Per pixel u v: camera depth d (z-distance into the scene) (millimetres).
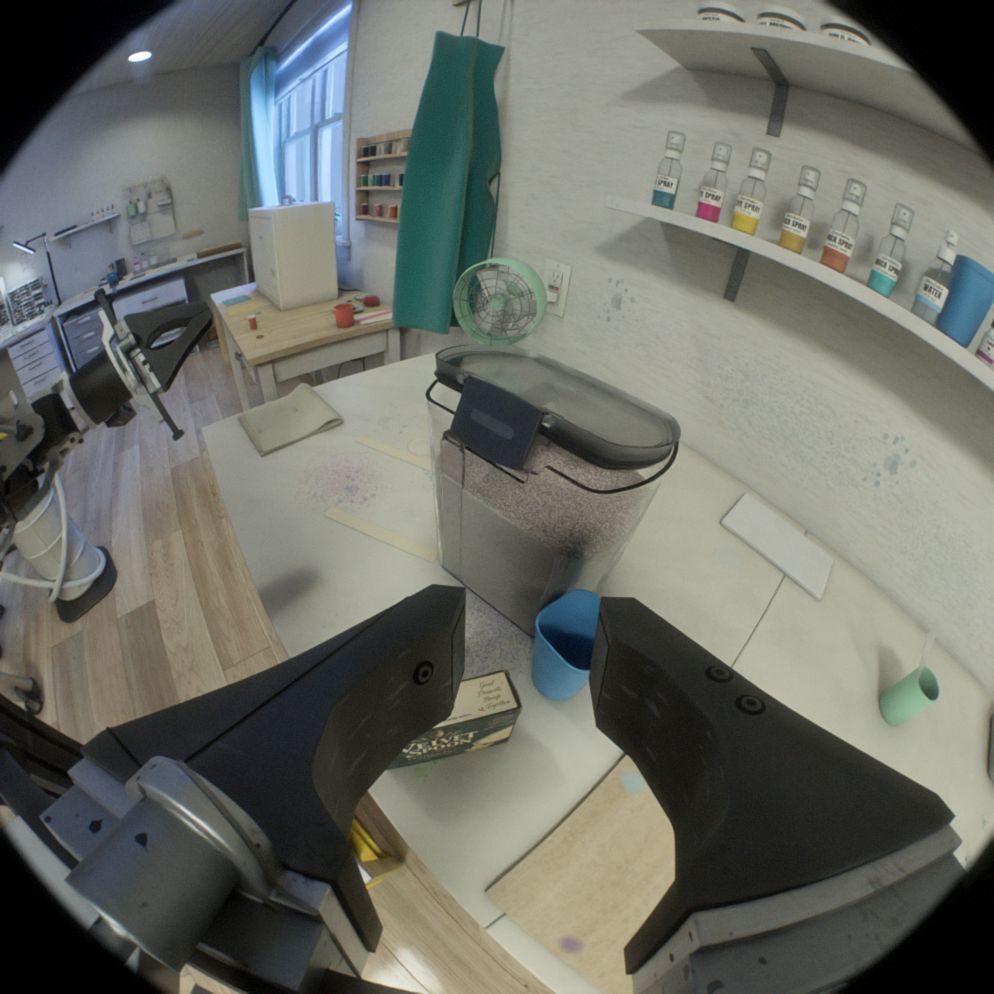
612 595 450
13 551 1086
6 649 779
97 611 1043
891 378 388
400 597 421
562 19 427
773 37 187
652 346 686
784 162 362
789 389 524
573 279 748
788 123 322
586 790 292
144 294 2043
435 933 610
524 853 250
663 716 65
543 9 430
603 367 791
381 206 1090
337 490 528
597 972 168
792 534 545
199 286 2708
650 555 500
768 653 400
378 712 66
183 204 2162
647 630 82
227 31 1042
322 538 465
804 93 275
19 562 1061
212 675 1009
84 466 1578
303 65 1152
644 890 220
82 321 1761
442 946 585
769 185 398
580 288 746
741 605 450
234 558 1342
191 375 2361
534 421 247
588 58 457
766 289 485
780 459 579
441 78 553
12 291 1391
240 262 2615
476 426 271
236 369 1674
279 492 513
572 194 650
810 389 496
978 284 199
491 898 216
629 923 199
